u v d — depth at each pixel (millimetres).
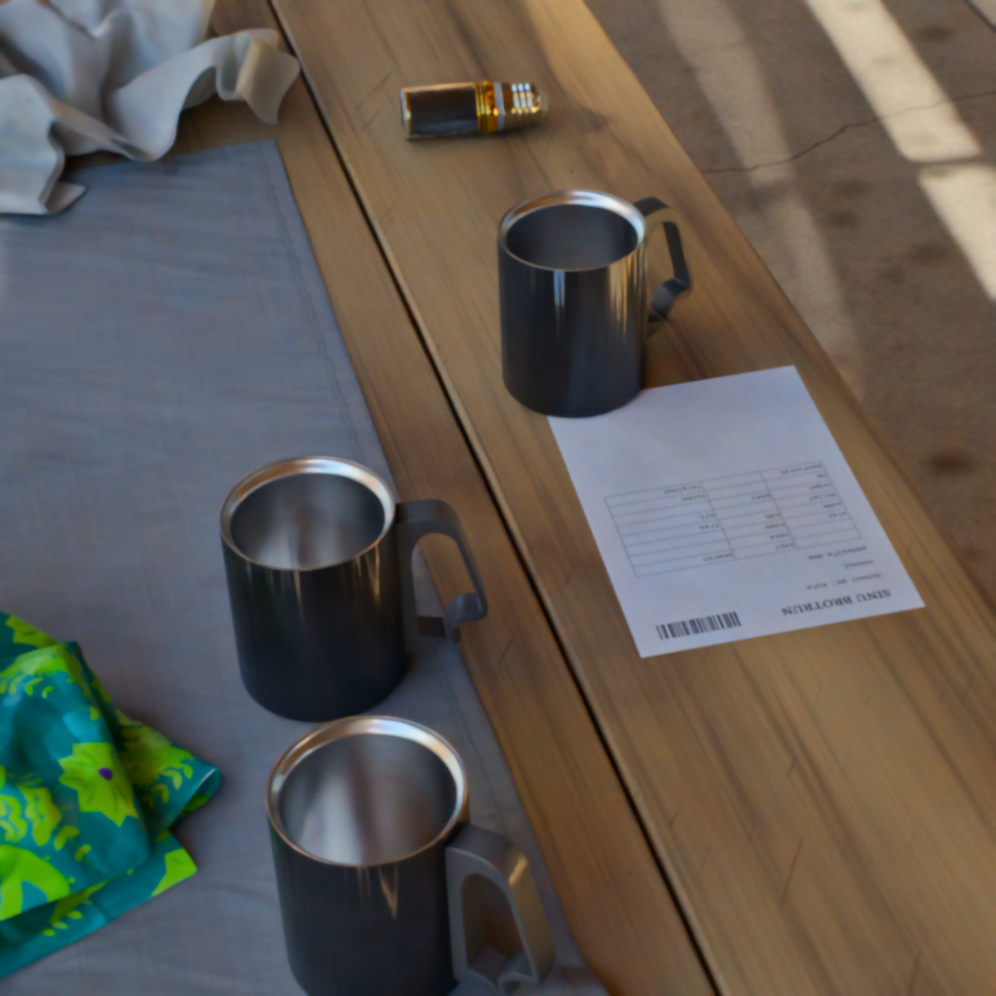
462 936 780
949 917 827
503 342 1062
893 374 2413
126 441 1058
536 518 1008
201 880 849
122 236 1194
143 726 900
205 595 973
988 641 939
